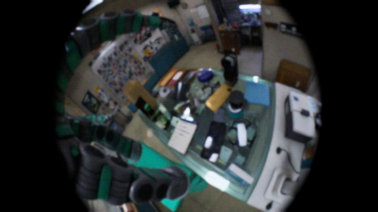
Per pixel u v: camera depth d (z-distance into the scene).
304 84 0.468
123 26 0.177
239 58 1.973
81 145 0.082
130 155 0.500
